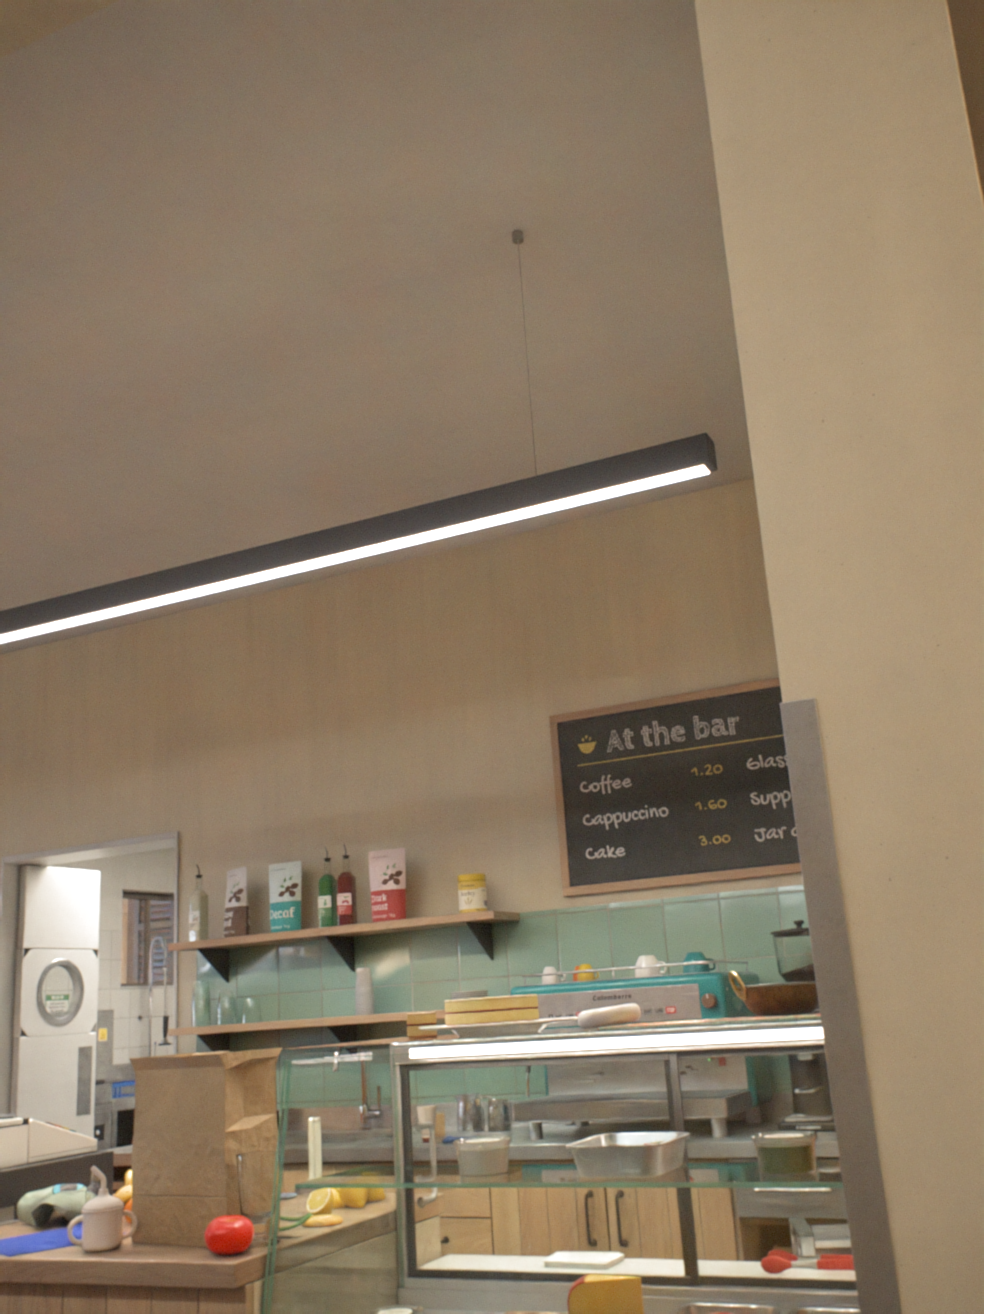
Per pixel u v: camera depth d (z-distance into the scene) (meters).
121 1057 8.831
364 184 2.817
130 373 3.557
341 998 4.827
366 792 4.989
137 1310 2.184
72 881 6.029
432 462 4.253
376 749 5.012
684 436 4.182
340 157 2.725
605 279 3.246
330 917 4.757
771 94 1.088
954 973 0.875
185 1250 2.233
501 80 2.532
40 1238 2.479
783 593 0.987
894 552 0.956
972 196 0.990
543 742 4.697
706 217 3.017
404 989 4.718
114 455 4.053
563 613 4.777
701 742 4.405
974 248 0.980
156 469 4.172
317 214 2.911
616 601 4.690
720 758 4.363
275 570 3.107
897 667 0.936
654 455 2.706
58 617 3.382
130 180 2.757
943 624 0.929
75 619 3.376
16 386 3.590
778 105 1.082
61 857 5.690
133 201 2.827
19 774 5.830
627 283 3.270
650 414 4.009
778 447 1.015
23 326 3.292
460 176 2.811
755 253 1.062
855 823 0.925
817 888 0.925
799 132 1.068
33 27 2.017
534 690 4.760
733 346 3.623
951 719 0.912
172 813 5.391
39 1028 5.700
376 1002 4.758
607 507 4.738
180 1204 2.306
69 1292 2.253
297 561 3.070
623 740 4.535
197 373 3.579
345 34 2.390
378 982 4.772
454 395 3.801
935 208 1.001
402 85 2.528
